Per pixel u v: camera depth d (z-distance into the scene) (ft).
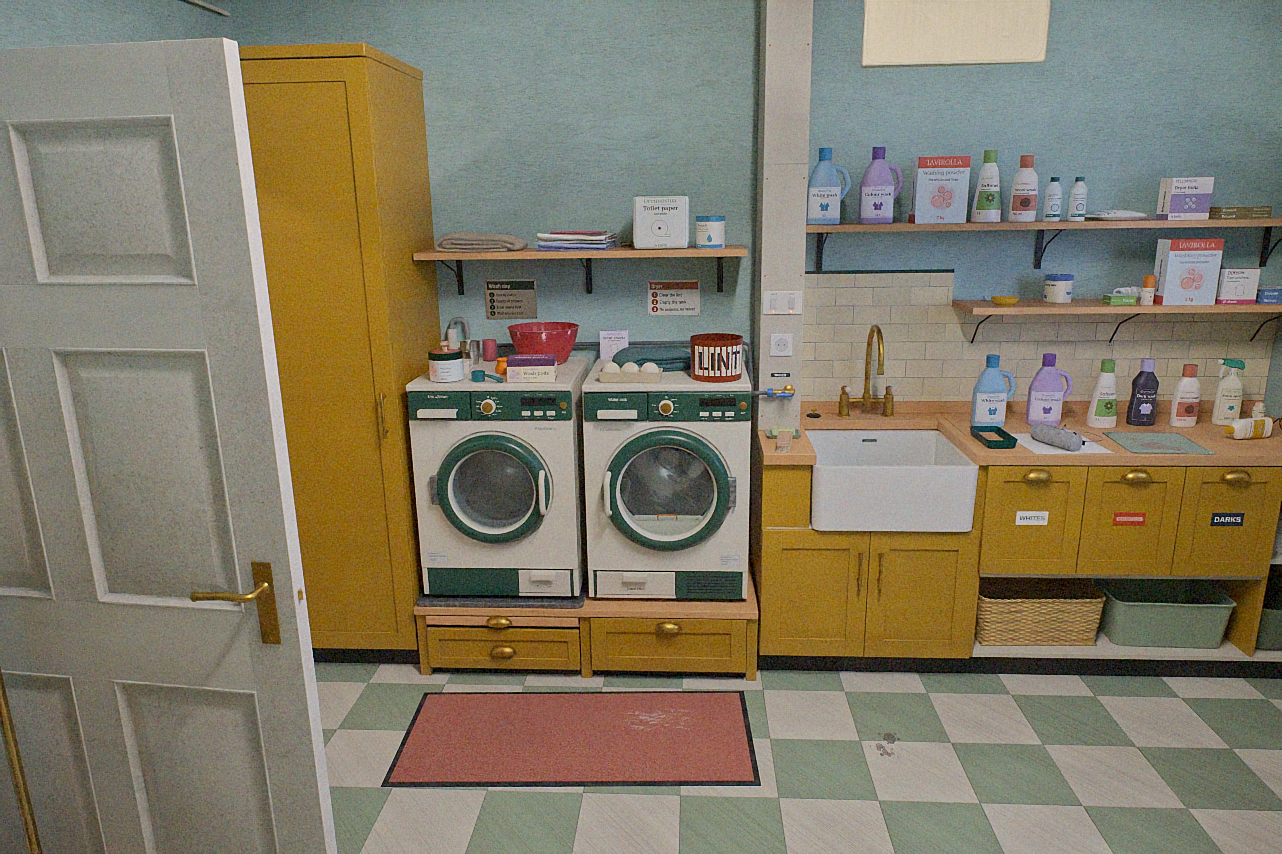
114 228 5.202
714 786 8.840
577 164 11.320
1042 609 10.571
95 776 6.316
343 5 10.996
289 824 6.130
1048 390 10.927
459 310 11.904
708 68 10.929
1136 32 10.538
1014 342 11.542
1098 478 9.892
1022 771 8.995
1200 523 9.982
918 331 11.580
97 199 5.172
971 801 8.561
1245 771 8.938
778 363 10.831
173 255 5.199
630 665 10.733
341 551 10.719
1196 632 10.528
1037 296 11.399
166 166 5.077
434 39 11.034
